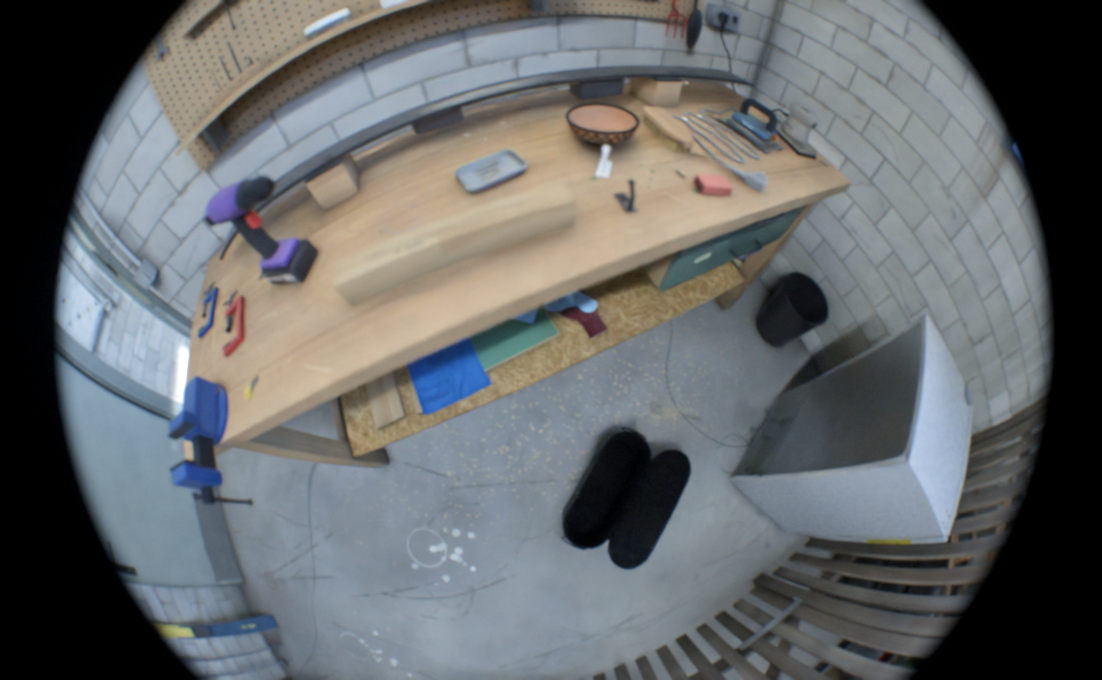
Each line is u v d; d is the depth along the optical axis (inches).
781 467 29.50
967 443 8.73
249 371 14.20
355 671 23.32
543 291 16.09
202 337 15.58
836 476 19.05
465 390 38.45
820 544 28.71
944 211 13.12
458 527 39.63
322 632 26.85
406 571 35.83
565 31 21.36
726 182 18.60
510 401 48.11
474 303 15.63
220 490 37.15
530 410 47.44
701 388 47.90
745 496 39.61
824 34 14.94
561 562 37.25
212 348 15.05
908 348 17.23
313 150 20.98
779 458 31.52
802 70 23.26
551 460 44.09
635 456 42.64
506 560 37.45
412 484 42.37
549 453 44.55
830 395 29.38
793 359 49.14
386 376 38.76
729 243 27.59
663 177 19.84
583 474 41.92
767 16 19.87
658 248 17.39
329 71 14.83
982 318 10.09
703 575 34.55
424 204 19.22
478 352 39.89
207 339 15.45
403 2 10.72
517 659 29.13
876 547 17.33
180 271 17.82
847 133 23.36
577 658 29.15
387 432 36.16
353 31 12.73
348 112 19.97
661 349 51.09
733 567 34.44
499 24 18.66
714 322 52.97
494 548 38.28
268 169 19.09
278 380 13.95
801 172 21.66
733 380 48.17
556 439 45.44
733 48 26.24
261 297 16.76
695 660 21.03
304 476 41.64
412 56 18.34
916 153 13.77
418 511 40.50
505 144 22.06
